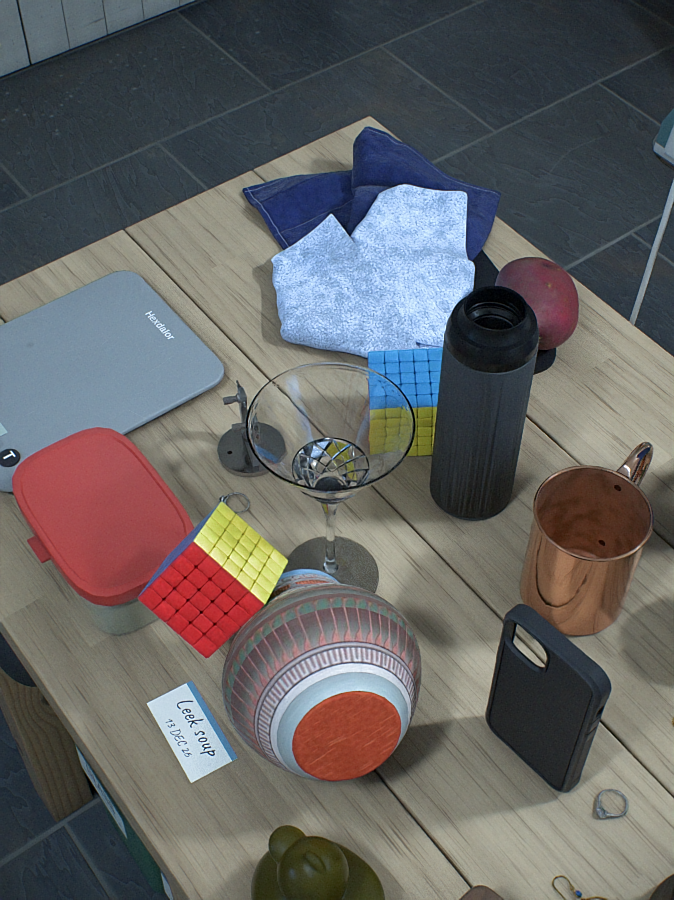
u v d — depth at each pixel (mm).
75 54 2923
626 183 2635
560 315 1064
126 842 1691
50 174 2651
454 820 846
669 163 1274
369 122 1324
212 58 2914
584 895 814
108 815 1734
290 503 1011
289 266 1156
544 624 764
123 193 2611
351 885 776
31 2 2773
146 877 1686
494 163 2676
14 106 2798
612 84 2854
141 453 952
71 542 903
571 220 2562
